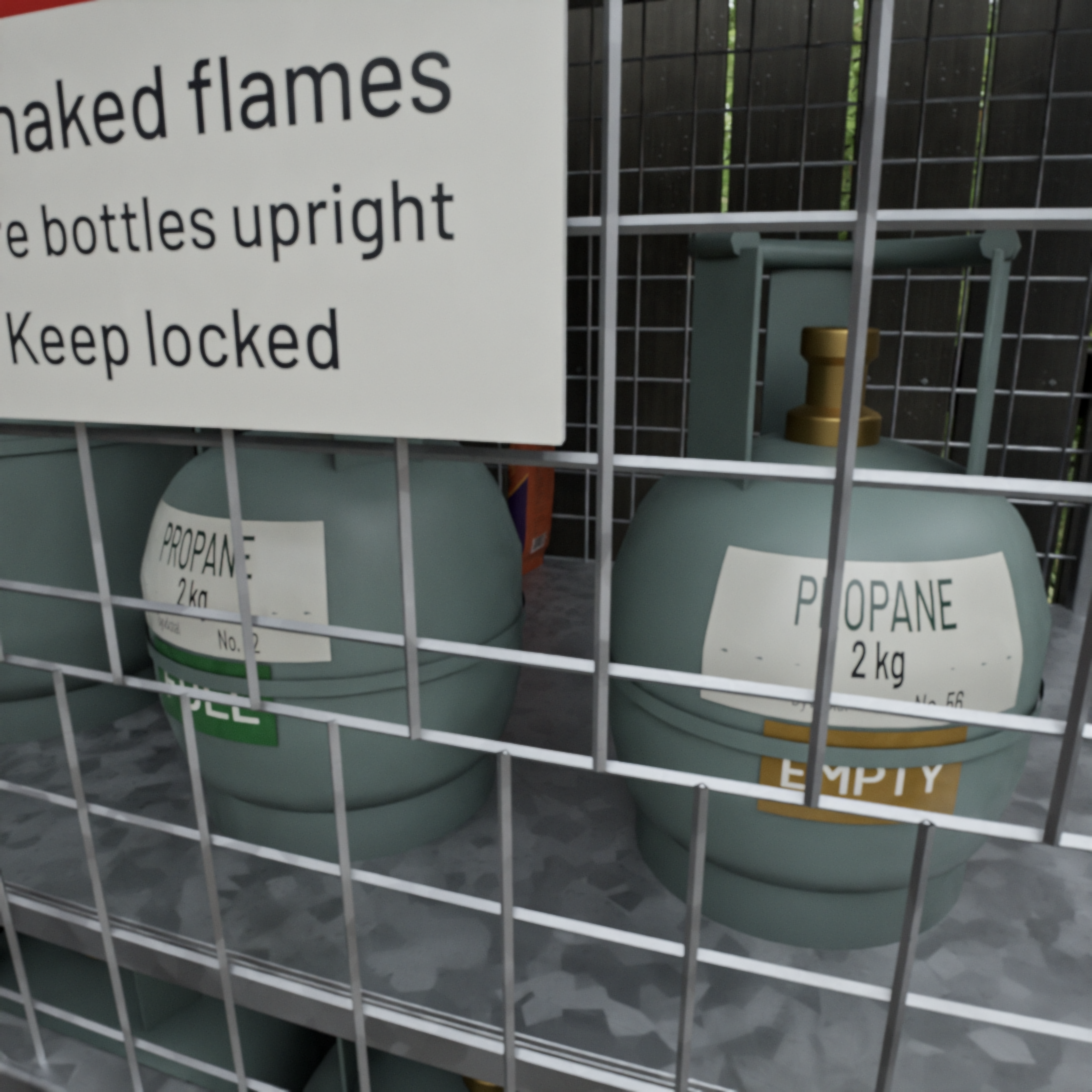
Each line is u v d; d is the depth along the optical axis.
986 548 0.323
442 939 0.371
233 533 0.222
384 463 0.397
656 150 0.908
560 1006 0.335
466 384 0.185
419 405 0.190
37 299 0.217
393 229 0.181
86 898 0.394
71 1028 0.581
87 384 0.219
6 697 0.520
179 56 0.187
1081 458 0.854
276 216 0.189
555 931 0.376
